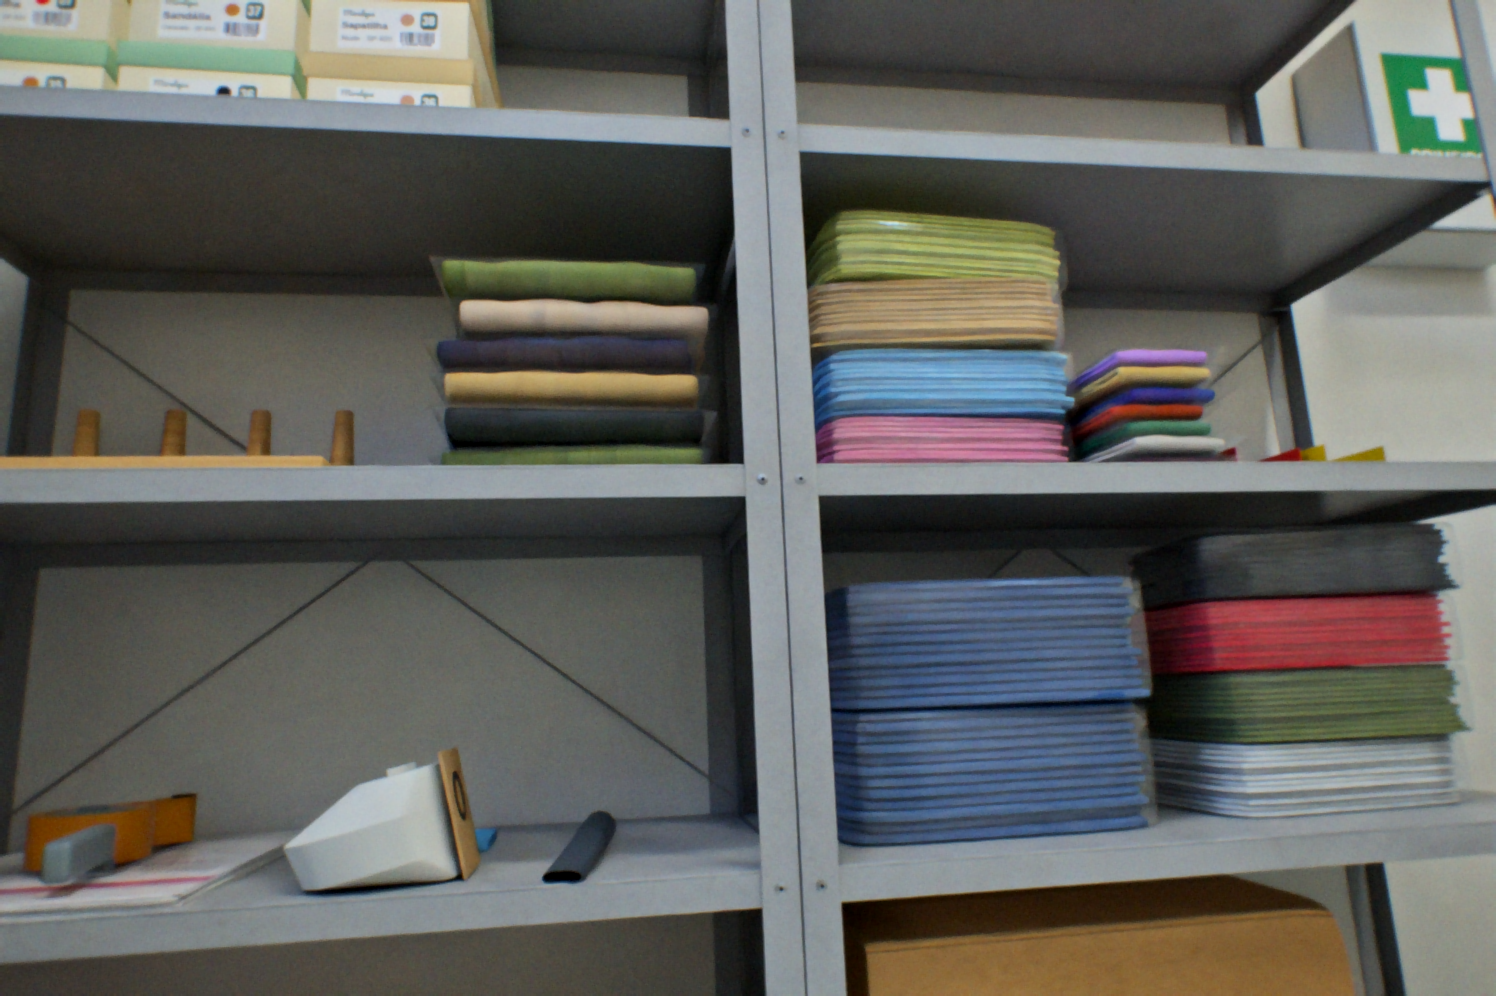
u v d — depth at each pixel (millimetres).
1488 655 1474
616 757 1260
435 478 889
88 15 1003
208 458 895
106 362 1272
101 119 916
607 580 1306
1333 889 1361
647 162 1081
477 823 1219
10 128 972
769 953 842
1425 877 1385
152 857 991
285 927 795
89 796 1163
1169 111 1600
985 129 1542
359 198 1134
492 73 1206
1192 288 1500
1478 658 1470
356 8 1051
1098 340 1491
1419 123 1490
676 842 1035
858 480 948
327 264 1301
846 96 1518
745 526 1122
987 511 1236
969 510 1223
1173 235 1314
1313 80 1599
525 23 1394
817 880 860
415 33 1051
